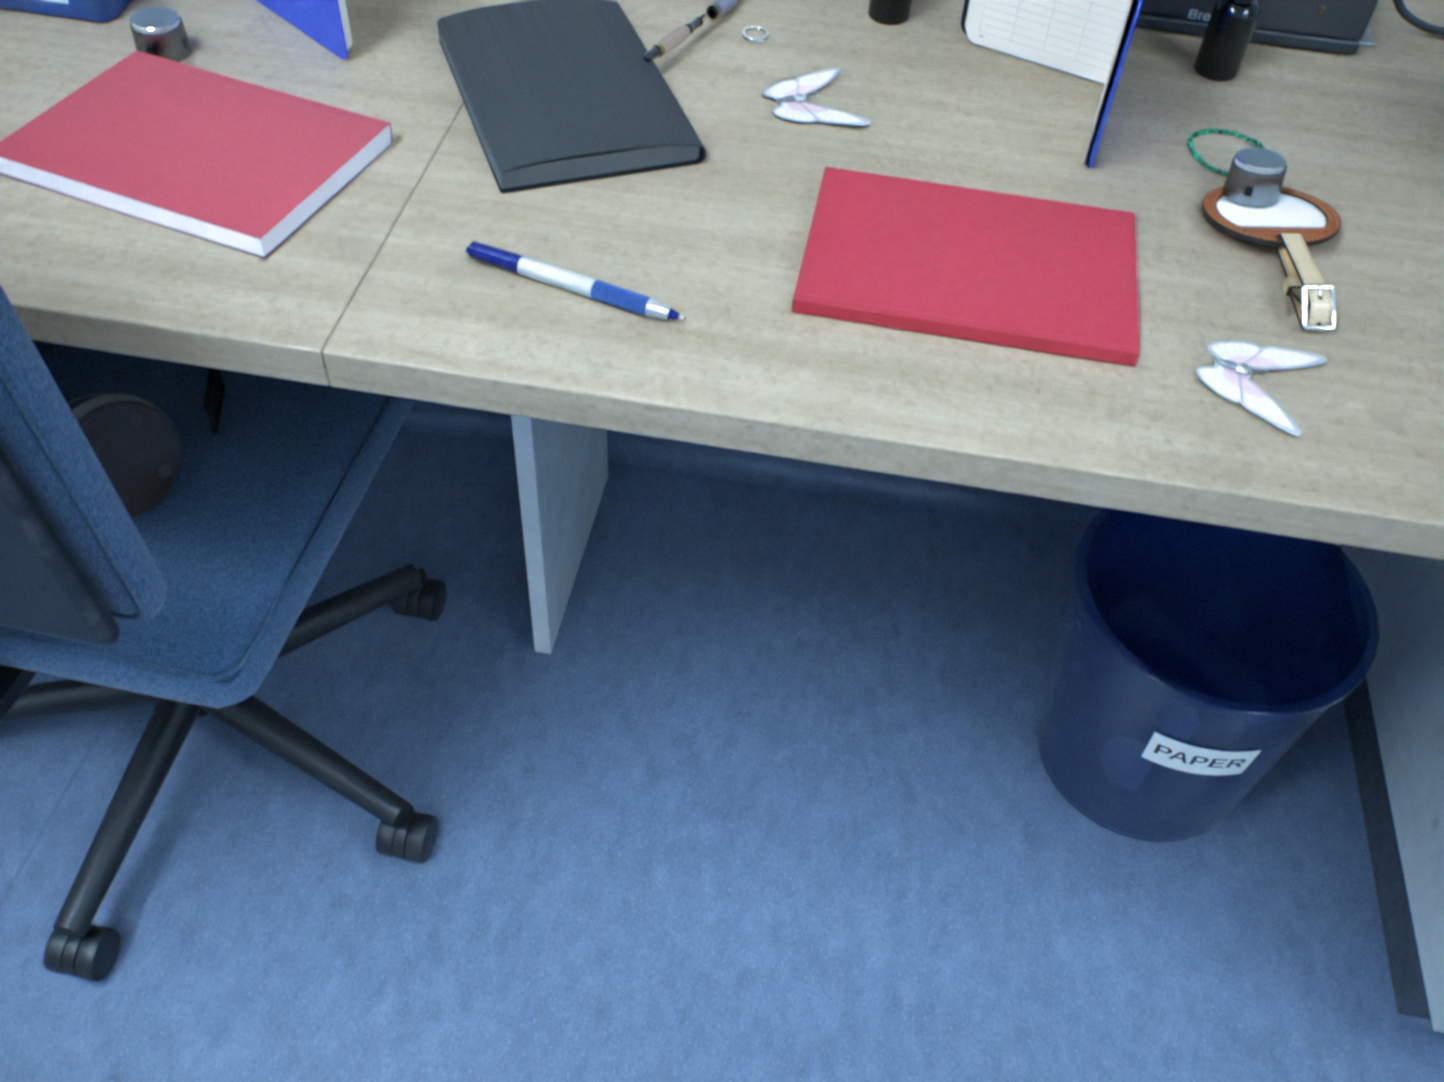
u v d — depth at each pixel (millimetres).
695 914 1343
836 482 1746
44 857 1346
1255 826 1445
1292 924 1370
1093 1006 1301
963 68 1010
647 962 1307
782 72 992
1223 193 905
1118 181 919
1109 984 1317
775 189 891
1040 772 1476
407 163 888
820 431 740
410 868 1359
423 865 1362
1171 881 1396
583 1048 1248
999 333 787
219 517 1050
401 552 1638
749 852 1392
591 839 1392
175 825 1377
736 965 1309
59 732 1443
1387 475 738
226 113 889
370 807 1317
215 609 992
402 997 1271
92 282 789
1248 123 979
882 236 843
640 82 937
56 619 823
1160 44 1051
